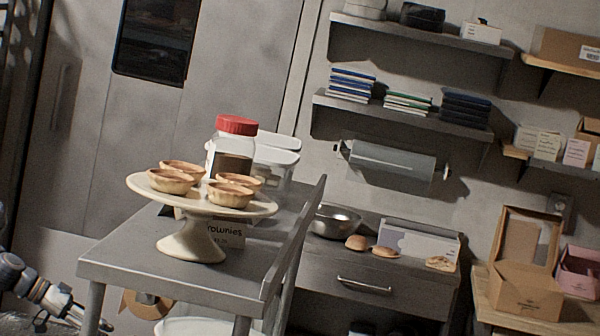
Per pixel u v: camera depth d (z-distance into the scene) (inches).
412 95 165.22
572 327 149.90
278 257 73.36
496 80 173.55
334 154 177.65
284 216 90.97
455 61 173.75
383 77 175.18
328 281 165.05
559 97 172.97
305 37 174.94
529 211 158.14
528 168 174.97
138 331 187.62
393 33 162.37
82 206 185.58
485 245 177.33
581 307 161.32
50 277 187.80
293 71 175.88
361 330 176.03
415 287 163.90
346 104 164.48
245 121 80.95
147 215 82.05
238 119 81.19
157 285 68.32
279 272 72.64
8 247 189.11
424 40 162.09
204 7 178.95
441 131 163.74
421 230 171.85
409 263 165.46
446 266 165.07
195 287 68.11
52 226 186.57
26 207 186.55
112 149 183.73
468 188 176.33
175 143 182.54
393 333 168.74
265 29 178.50
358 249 165.20
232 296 67.96
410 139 176.13
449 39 161.71
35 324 104.97
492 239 177.09
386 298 164.56
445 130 163.60
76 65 182.27
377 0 164.81
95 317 69.85
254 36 178.82
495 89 173.75
